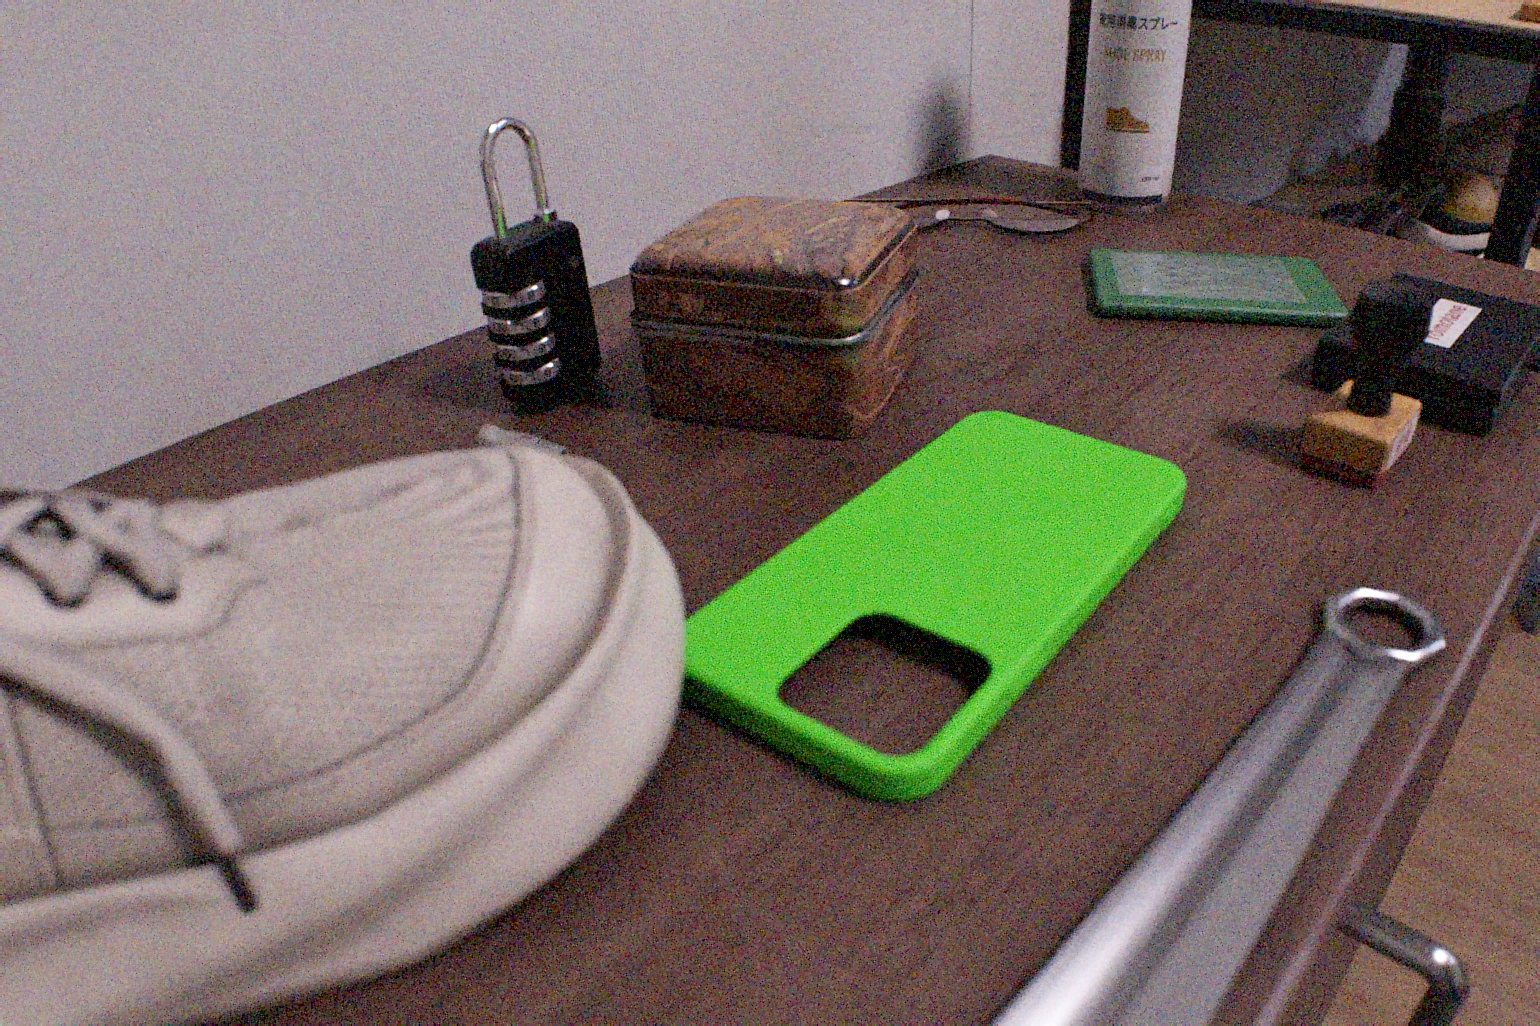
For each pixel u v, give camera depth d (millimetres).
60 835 145
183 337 332
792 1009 170
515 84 392
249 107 321
